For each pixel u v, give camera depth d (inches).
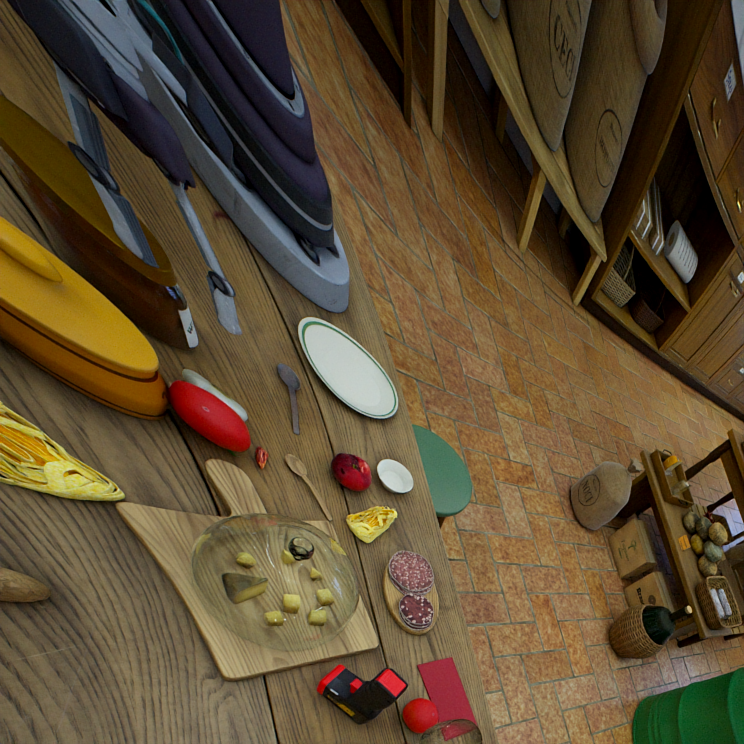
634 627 90.10
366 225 82.95
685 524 98.31
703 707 82.00
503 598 80.29
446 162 101.39
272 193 33.34
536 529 91.35
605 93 107.84
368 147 88.00
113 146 31.89
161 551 24.62
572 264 131.07
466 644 36.51
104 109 24.33
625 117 109.68
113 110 23.73
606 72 107.08
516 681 76.92
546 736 78.03
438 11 95.18
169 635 24.34
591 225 117.64
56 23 23.14
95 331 24.52
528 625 82.50
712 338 154.36
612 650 97.26
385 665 31.50
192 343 29.25
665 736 87.22
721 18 107.65
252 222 33.89
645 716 93.15
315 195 33.74
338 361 35.72
